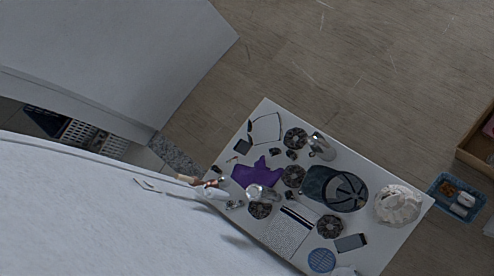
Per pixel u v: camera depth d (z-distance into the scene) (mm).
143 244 847
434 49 2583
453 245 2329
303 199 1635
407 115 2491
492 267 2301
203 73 2538
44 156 829
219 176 1667
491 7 2652
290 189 1654
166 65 2158
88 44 1542
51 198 685
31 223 571
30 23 1296
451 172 2416
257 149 1691
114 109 1960
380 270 1585
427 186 2400
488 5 2656
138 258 763
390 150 2446
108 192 951
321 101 2516
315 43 2605
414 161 2431
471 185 2400
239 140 1576
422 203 1639
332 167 1672
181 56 2230
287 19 2652
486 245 2327
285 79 2552
